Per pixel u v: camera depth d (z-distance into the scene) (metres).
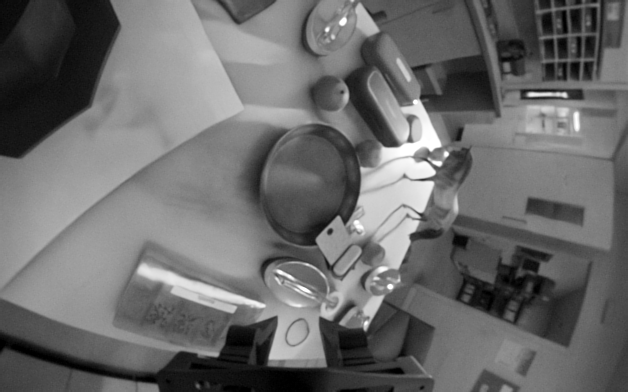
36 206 0.119
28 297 0.122
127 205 0.187
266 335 0.152
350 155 0.337
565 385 1.008
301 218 0.319
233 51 0.220
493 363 1.651
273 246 0.305
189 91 0.191
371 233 0.438
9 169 0.098
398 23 1.119
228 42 0.213
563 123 3.197
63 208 0.136
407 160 0.475
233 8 0.201
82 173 0.144
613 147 2.334
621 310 0.906
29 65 0.073
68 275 0.152
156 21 0.152
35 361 0.472
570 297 2.696
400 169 0.463
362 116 0.353
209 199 0.241
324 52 0.264
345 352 0.117
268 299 0.316
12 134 0.091
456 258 3.632
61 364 0.606
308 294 0.281
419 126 0.459
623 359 0.681
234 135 0.244
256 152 0.265
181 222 0.225
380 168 0.418
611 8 0.381
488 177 2.220
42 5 0.058
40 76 0.089
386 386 1.497
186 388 0.081
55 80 0.107
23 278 0.119
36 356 0.522
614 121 2.361
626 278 0.973
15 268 0.106
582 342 1.090
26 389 0.342
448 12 0.878
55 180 0.129
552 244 1.751
